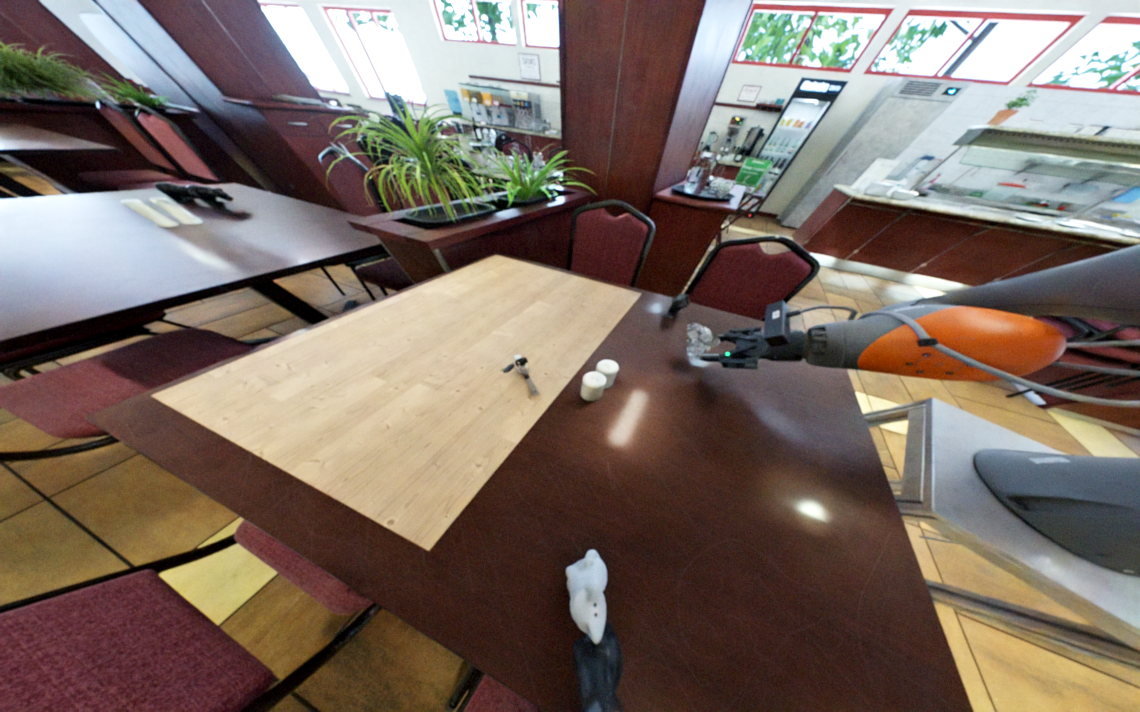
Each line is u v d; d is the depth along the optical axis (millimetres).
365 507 297
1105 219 3083
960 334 262
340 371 436
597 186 1372
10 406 569
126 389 617
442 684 587
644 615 255
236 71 1783
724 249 848
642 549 295
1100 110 2802
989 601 469
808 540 319
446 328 548
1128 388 1291
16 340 425
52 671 258
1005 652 722
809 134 3399
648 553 293
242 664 316
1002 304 290
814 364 379
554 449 373
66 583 642
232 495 294
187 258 647
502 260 823
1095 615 336
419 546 277
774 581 285
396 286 1102
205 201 895
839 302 2339
